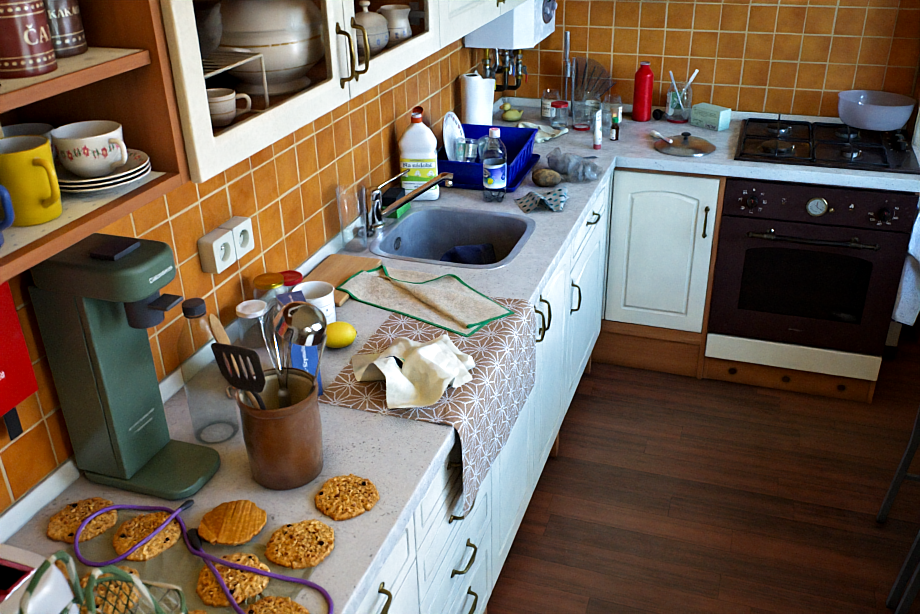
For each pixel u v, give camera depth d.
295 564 1.292
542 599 2.362
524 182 2.805
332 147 2.281
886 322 2.987
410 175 2.638
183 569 1.302
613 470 2.848
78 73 1.051
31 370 1.336
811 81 3.261
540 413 2.478
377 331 1.942
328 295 1.920
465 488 1.685
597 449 2.950
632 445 2.965
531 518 2.651
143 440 1.482
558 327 2.552
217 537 1.336
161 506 1.413
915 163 2.853
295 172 2.115
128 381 1.424
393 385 1.660
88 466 1.477
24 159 1.029
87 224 1.079
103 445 1.438
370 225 2.438
